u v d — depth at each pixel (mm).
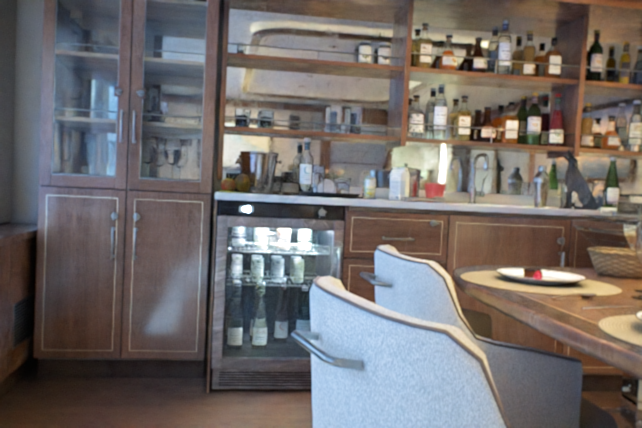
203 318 3030
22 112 3255
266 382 2949
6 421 2452
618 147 3625
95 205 2929
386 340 741
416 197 3078
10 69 3160
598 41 3611
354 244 2933
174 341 3016
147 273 2980
